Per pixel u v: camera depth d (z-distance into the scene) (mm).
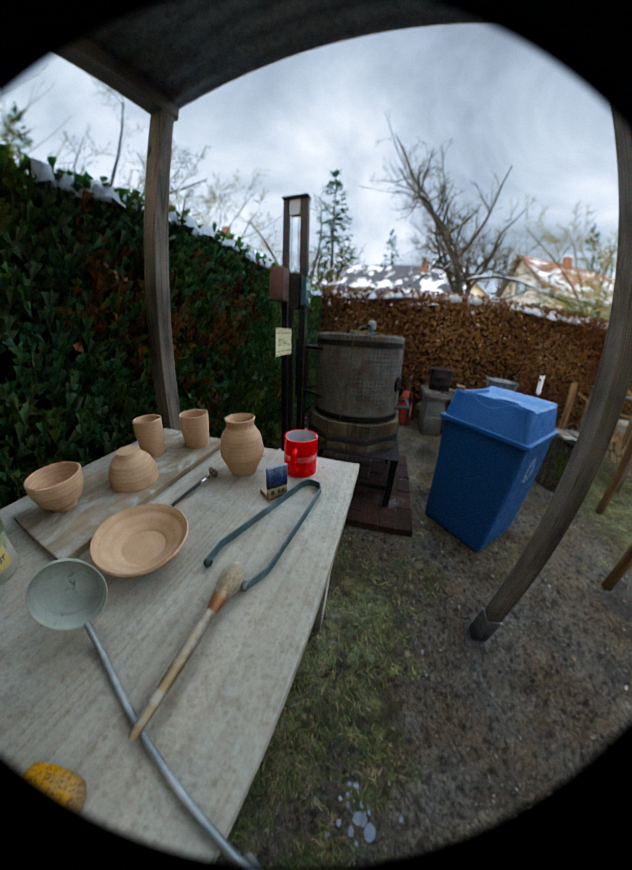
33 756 83
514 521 1389
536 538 585
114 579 298
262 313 1780
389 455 1484
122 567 302
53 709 129
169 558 312
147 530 391
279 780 389
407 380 3310
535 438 936
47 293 523
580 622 680
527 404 1133
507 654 664
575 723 355
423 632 822
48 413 607
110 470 471
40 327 549
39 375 578
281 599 302
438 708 547
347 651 778
